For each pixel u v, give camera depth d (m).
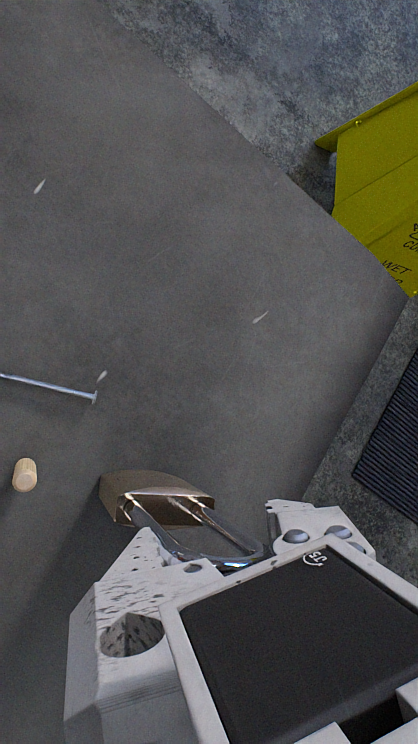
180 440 0.271
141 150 0.264
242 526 0.287
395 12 1.334
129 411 0.260
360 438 1.252
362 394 1.258
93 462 0.252
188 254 0.272
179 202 0.271
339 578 0.063
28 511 0.240
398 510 1.291
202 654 0.056
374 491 1.252
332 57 1.251
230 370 0.282
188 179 0.274
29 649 0.236
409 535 1.303
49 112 0.247
